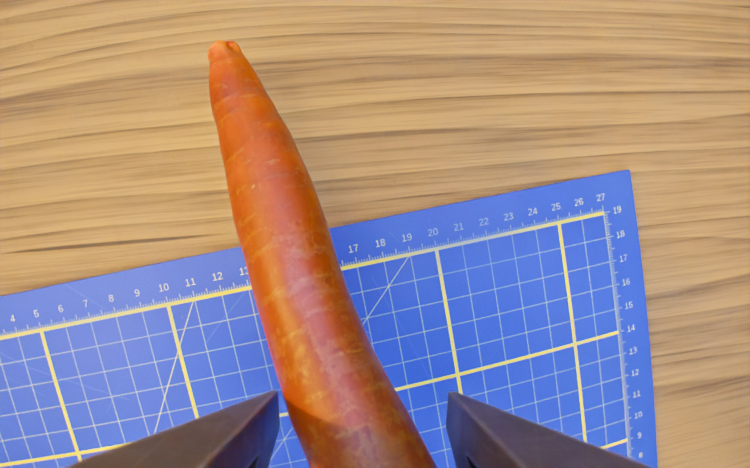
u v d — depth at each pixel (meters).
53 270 0.214
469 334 0.237
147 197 0.217
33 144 0.209
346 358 0.129
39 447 0.217
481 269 0.236
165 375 0.222
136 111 0.214
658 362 0.255
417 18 0.225
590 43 0.236
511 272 0.237
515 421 0.114
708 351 0.259
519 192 0.235
